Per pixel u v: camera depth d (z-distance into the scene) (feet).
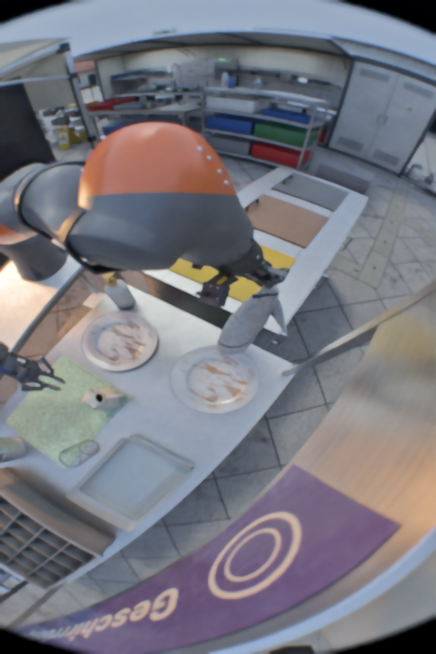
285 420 5.049
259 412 2.505
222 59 6.779
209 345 2.809
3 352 1.744
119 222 0.578
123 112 7.549
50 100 3.466
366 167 9.689
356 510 0.320
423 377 0.496
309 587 0.170
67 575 1.197
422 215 8.085
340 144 9.549
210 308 3.187
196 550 0.610
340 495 0.407
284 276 1.204
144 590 0.417
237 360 2.605
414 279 6.566
